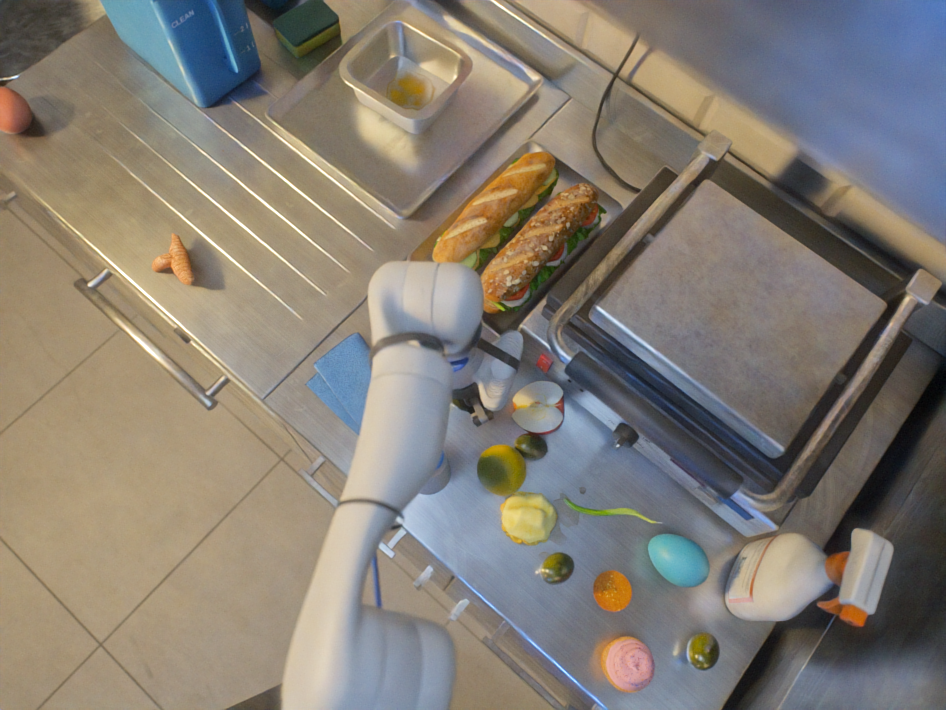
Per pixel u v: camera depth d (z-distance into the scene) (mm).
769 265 830
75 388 1866
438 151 1100
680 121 1048
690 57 203
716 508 892
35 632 1657
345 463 927
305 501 1792
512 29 1131
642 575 895
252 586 1716
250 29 1068
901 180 186
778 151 976
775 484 812
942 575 683
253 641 1673
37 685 1619
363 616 468
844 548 910
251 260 1023
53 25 1480
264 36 1167
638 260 824
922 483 852
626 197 1092
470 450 941
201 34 999
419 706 455
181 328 985
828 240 1008
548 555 898
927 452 900
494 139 1118
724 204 857
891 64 166
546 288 1025
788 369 785
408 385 551
